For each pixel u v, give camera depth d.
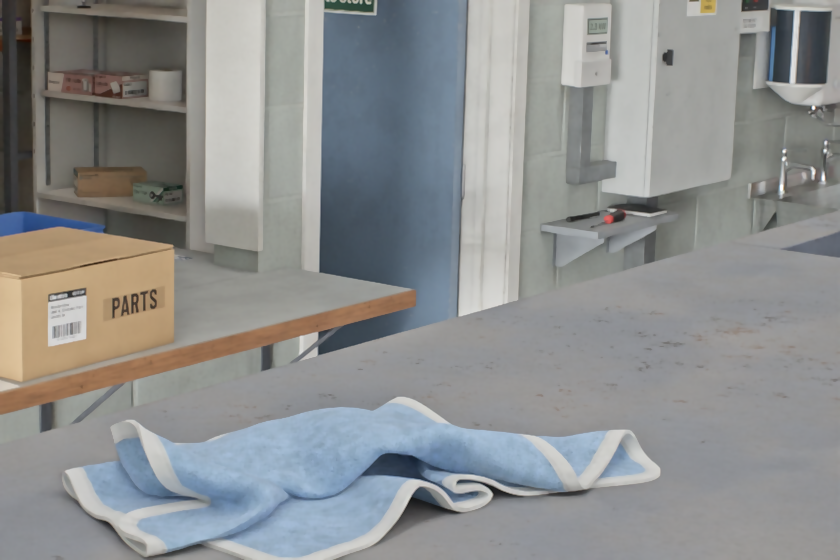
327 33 5.477
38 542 0.770
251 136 4.341
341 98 5.483
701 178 5.868
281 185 4.437
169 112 6.294
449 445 0.839
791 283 1.369
